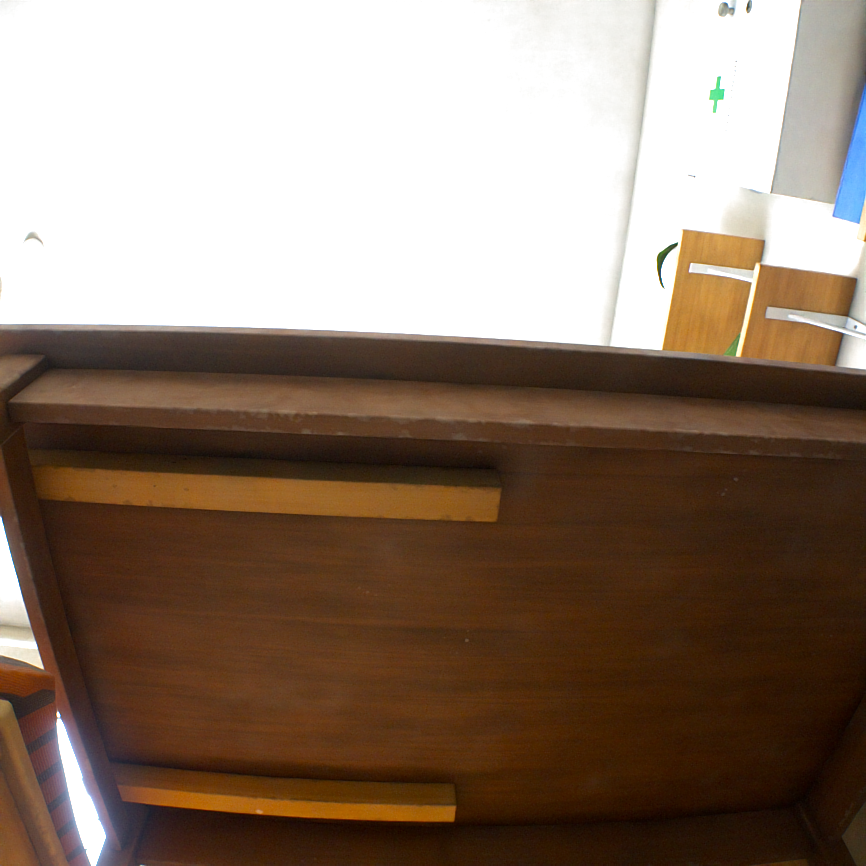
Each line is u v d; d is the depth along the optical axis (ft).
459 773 3.002
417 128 7.196
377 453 2.275
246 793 2.878
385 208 7.576
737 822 3.215
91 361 2.098
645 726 2.912
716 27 4.230
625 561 2.501
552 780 3.053
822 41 3.281
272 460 2.258
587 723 2.883
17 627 10.077
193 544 2.413
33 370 1.995
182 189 7.376
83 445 2.227
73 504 2.328
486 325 8.219
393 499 2.201
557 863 3.014
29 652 9.628
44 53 6.581
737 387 2.207
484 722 2.852
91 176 7.239
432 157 7.341
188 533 2.392
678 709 2.874
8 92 6.734
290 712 2.797
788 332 3.718
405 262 7.857
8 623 10.072
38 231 7.475
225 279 7.862
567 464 2.315
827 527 2.474
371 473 2.223
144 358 2.102
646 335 7.096
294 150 7.251
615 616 2.616
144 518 2.360
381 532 2.410
